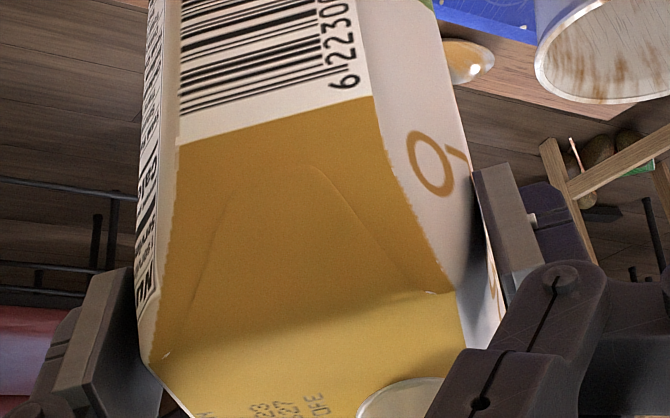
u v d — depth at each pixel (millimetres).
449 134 193
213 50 208
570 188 2326
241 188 180
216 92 200
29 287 2357
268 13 211
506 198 174
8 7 1733
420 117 191
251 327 168
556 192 178
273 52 203
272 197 178
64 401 160
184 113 198
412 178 175
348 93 189
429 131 189
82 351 173
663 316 143
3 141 2143
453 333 172
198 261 176
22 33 1804
